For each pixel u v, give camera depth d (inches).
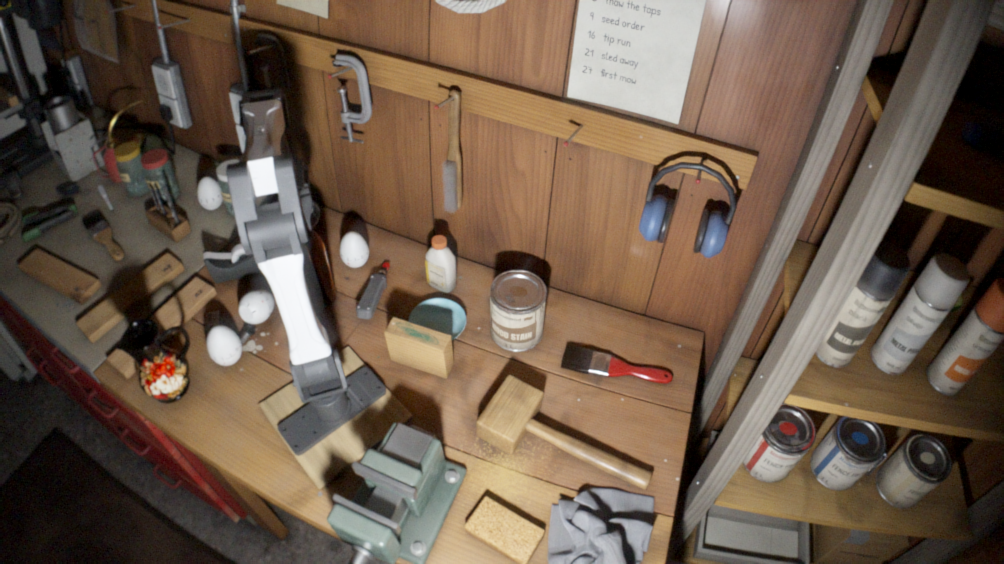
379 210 45.49
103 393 31.41
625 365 39.92
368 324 37.40
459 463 30.50
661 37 32.94
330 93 39.80
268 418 28.17
